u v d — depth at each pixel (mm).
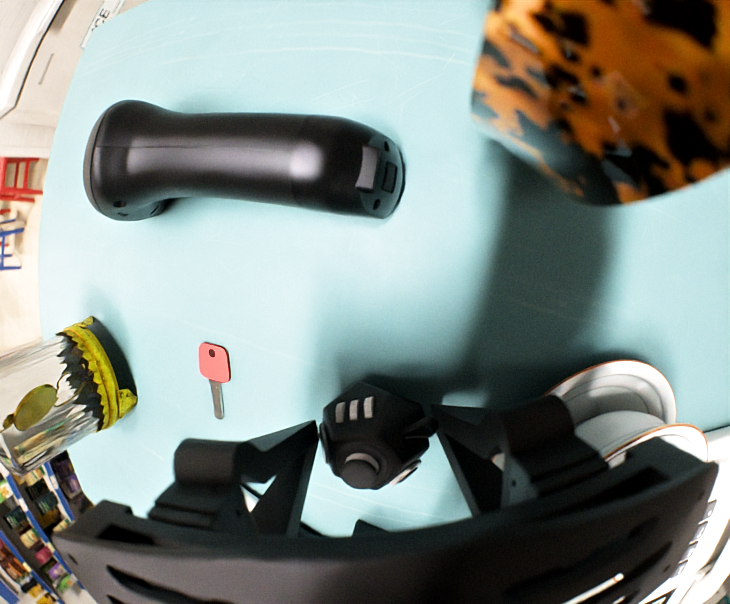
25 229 1502
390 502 181
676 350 133
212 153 101
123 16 158
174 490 65
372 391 138
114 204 111
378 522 186
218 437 196
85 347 173
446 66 134
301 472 116
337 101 147
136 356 200
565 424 71
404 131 144
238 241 169
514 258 145
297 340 172
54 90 536
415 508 178
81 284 204
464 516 174
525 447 70
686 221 120
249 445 83
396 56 137
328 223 158
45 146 859
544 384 152
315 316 168
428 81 137
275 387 180
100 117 92
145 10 154
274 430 185
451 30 129
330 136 102
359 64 141
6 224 1278
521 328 150
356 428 125
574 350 146
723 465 107
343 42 140
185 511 58
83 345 173
